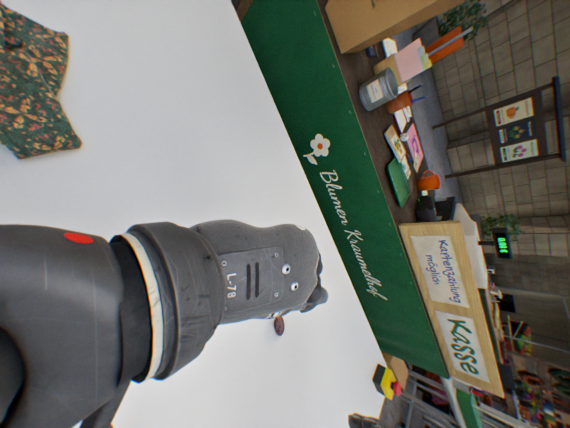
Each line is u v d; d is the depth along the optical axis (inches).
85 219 11.29
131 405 11.66
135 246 2.73
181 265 2.75
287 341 19.67
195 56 16.78
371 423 10.98
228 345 15.80
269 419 17.40
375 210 32.07
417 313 37.17
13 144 9.33
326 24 24.09
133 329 2.33
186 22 16.60
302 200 23.51
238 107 19.05
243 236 4.22
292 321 20.38
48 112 10.08
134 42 13.92
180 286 2.61
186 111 15.75
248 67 20.43
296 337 20.49
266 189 20.14
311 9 24.05
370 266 38.96
